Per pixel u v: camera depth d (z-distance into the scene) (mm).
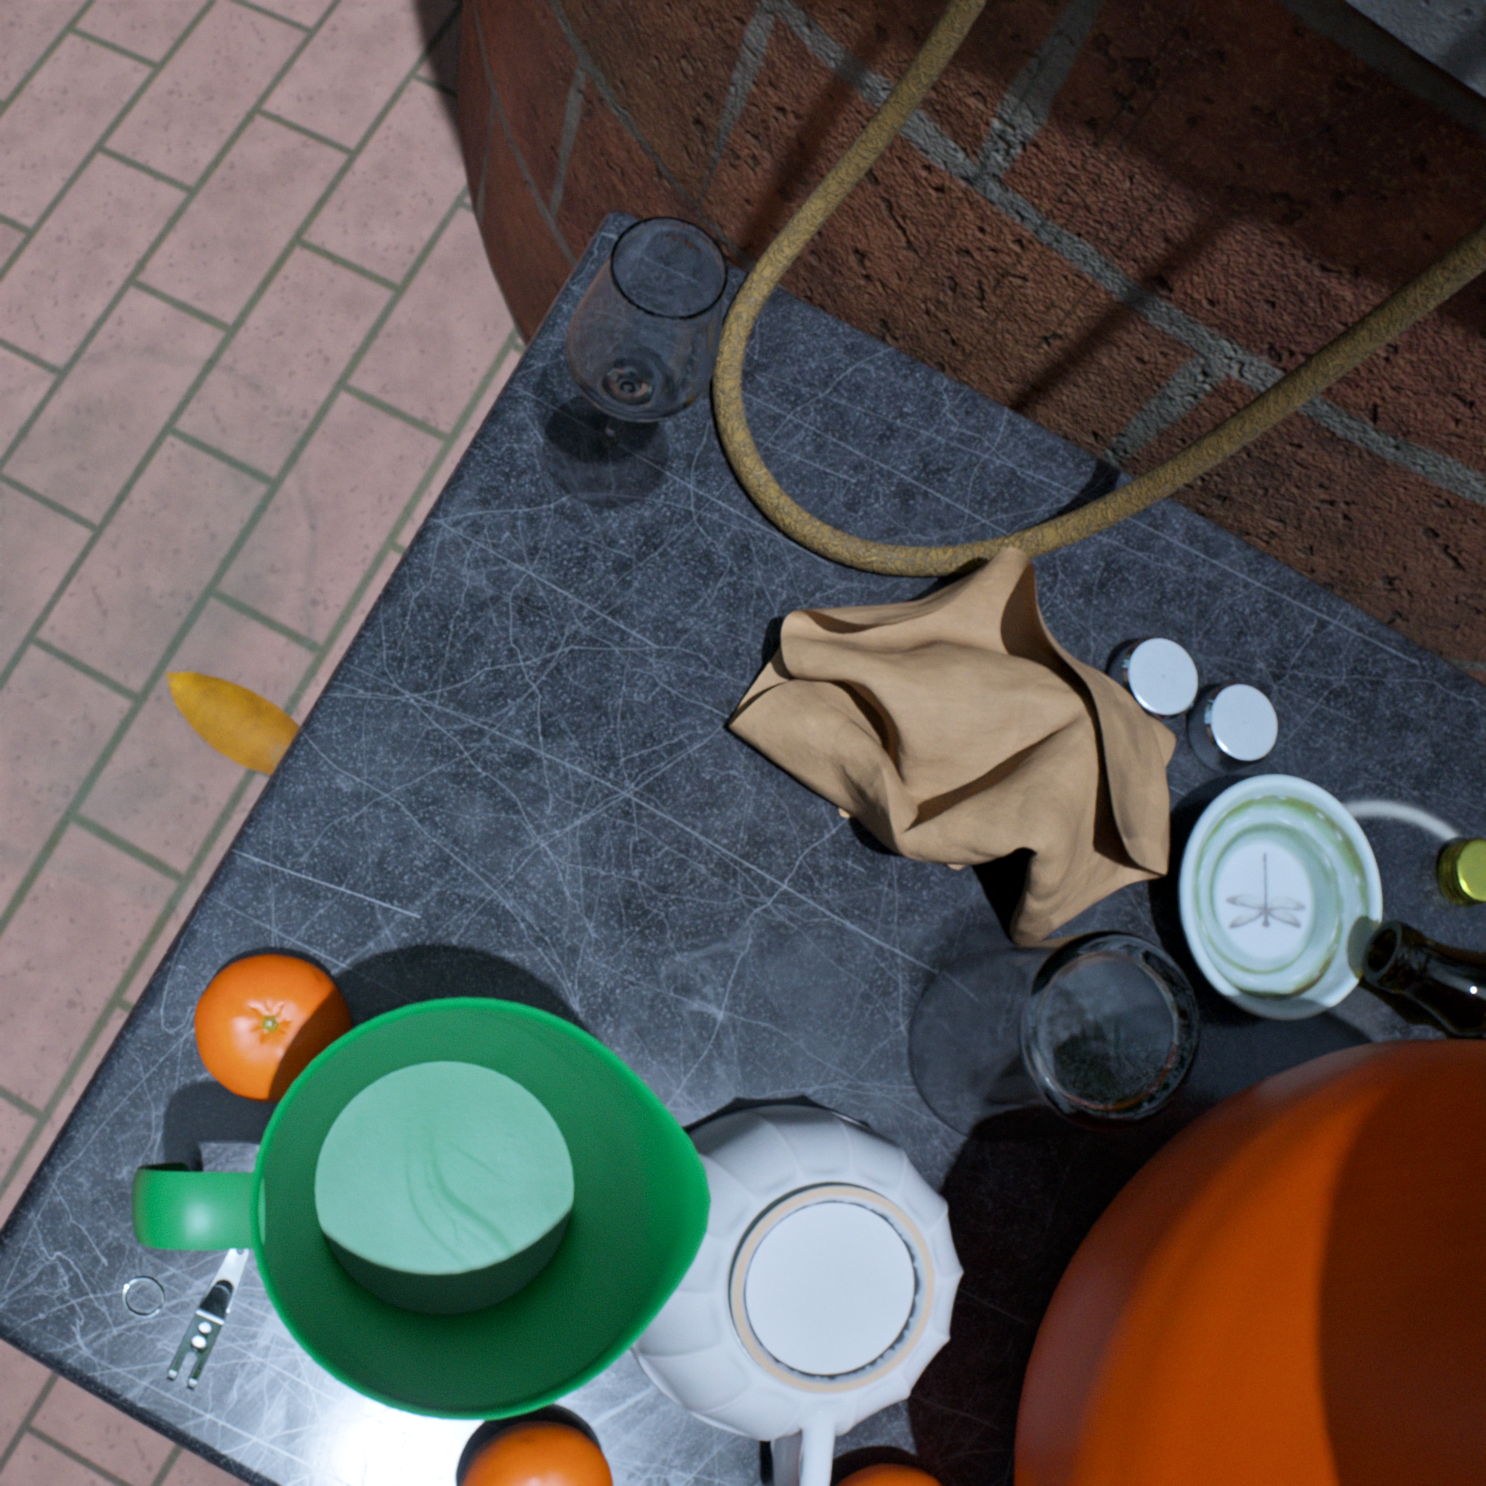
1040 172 622
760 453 623
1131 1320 384
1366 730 587
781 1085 545
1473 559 666
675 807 578
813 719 556
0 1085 1077
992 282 700
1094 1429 376
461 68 1283
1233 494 710
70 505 1216
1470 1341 302
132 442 1233
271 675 1174
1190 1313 366
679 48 786
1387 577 710
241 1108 543
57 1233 528
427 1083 543
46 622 1186
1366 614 604
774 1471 486
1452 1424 293
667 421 627
